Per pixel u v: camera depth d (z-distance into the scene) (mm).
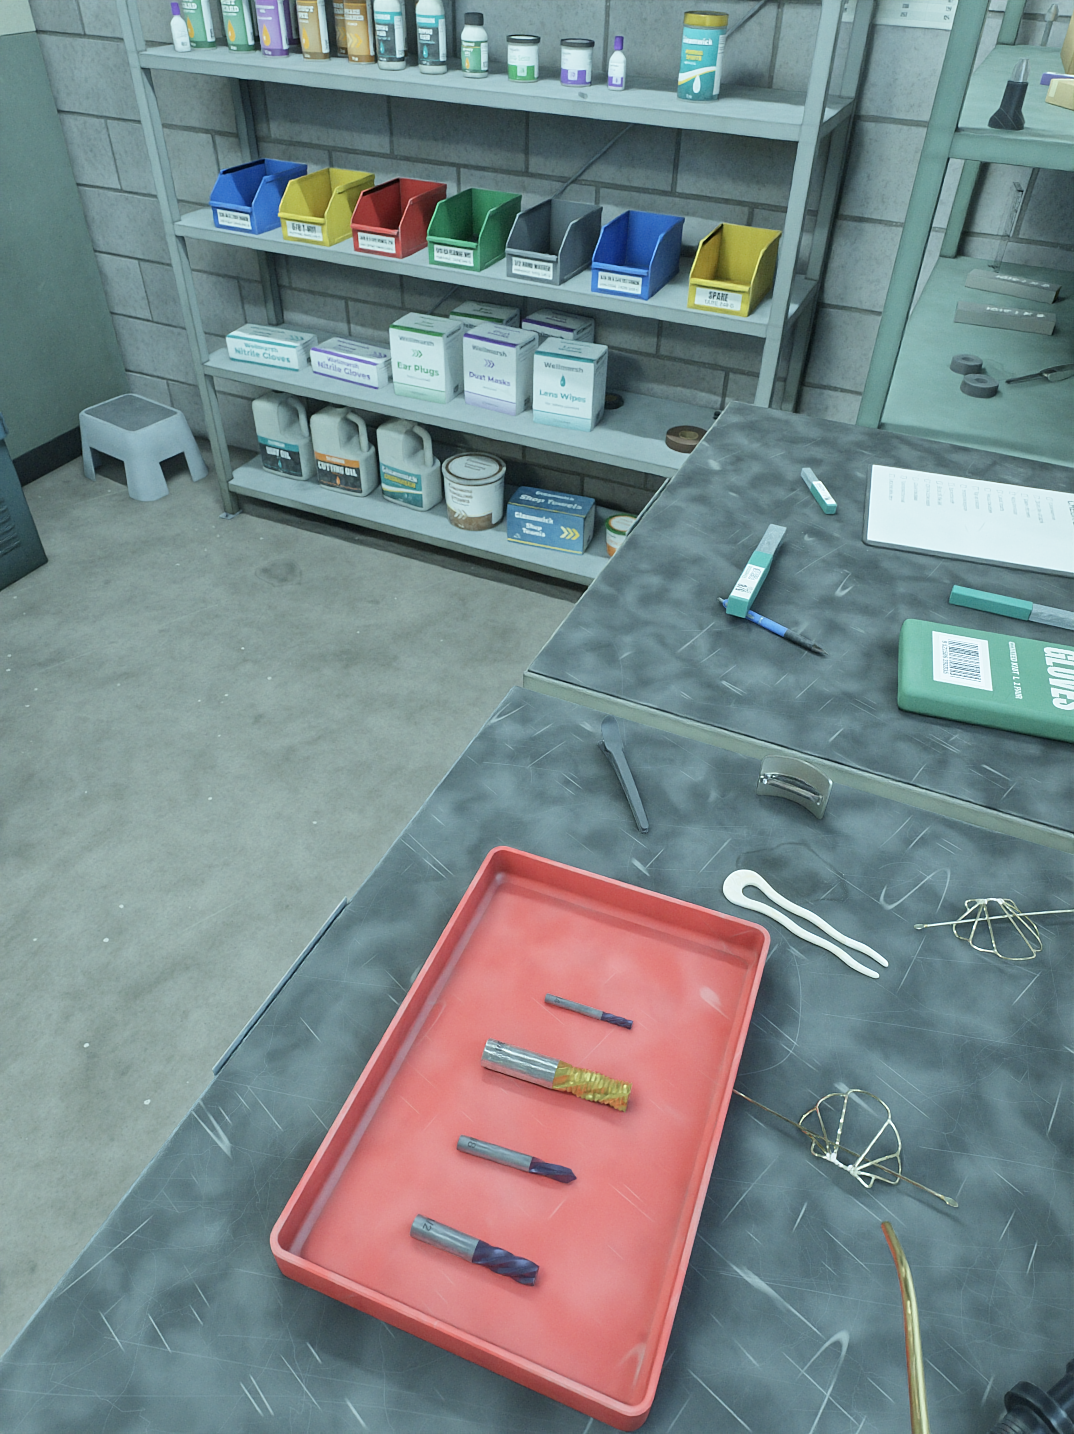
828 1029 681
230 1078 642
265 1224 573
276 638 2682
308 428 3052
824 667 998
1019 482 1324
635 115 1993
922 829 829
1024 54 1840
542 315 2696
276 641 2671
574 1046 662
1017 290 1999
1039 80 1587
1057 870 798
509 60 2156
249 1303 541
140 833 2129
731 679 978
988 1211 590
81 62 2887
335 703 2480
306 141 2748
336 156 2737
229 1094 633
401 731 2406
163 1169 596
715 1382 519
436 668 2600
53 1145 1607
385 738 2385
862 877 787
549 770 871
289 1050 658
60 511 3172
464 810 831
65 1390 508
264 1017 676
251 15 2484
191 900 1995
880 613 1075
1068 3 1930
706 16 1935
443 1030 668
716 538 1188
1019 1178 606
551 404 2559
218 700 2476
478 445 3120
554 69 2336
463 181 2634
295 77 2234
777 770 835
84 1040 1752
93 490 3284
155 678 2536
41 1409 502
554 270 2274
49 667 2558
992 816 852
